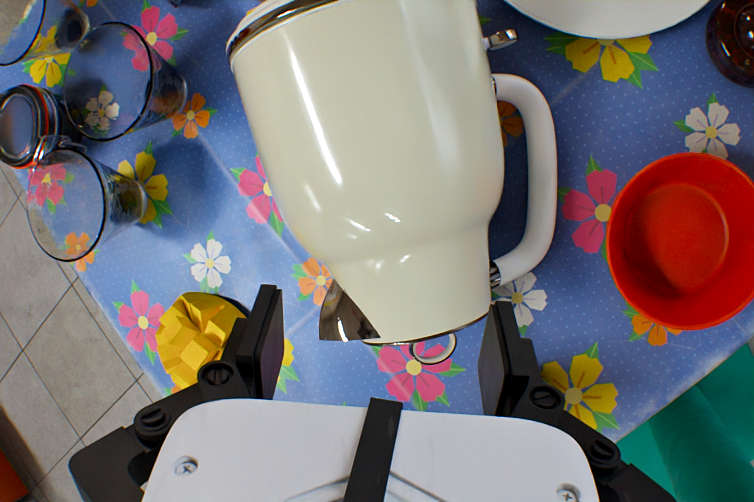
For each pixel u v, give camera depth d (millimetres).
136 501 134
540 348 437
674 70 382
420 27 299
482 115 325
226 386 160
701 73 376
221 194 509
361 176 309
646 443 1104
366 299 352
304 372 503
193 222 522
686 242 388
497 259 402
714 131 378
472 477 119
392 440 125
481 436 129
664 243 393
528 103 397
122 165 541
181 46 506
